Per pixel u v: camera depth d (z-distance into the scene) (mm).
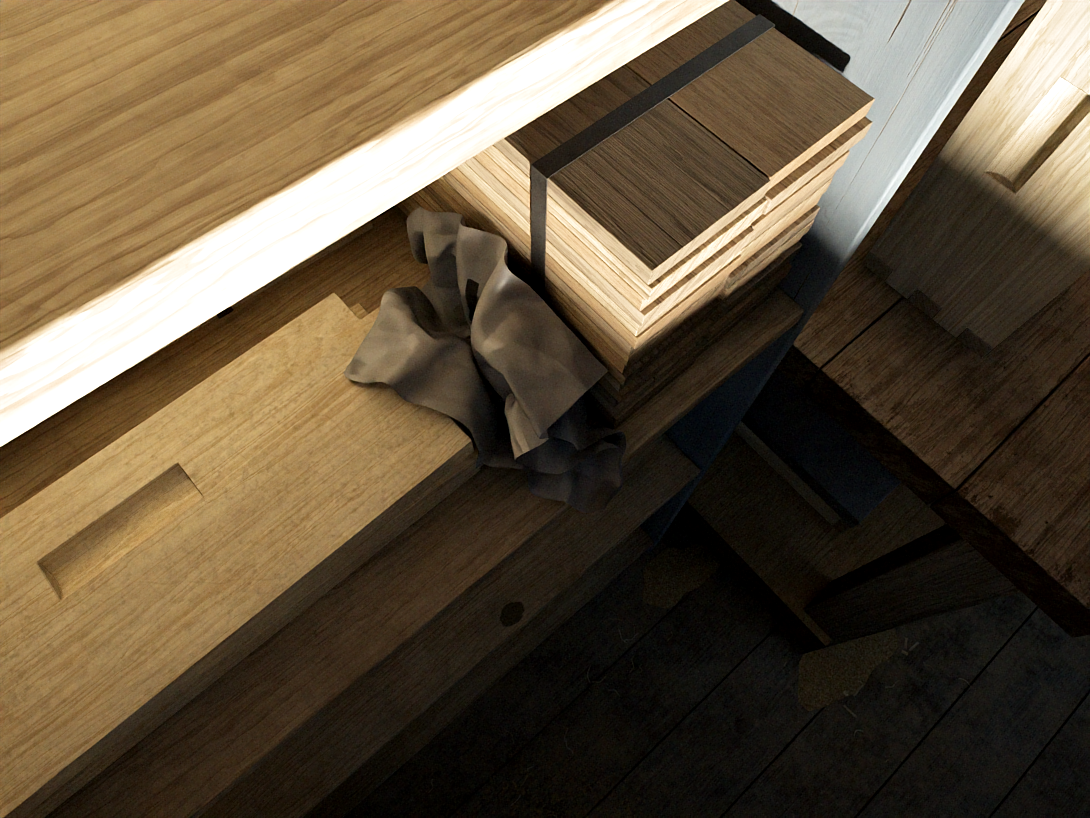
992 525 618
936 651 1244
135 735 407
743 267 434
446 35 137
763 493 1190
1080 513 621
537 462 459
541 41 137
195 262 118
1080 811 1146
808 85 382
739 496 1187
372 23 138
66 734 368
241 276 127
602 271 368
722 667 1228
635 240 338
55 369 115
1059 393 670
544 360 431
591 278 383
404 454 435
